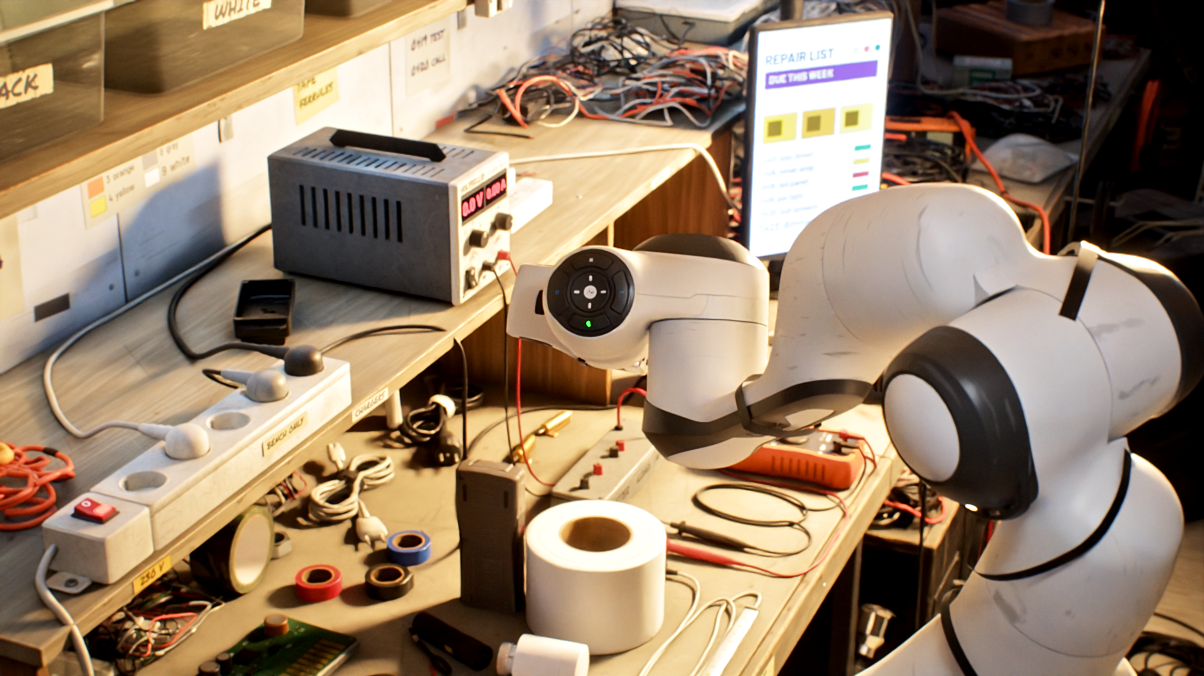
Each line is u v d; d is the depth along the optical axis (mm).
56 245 1921
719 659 1923
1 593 1491
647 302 1387
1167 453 3720
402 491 2271
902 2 3507
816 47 2640
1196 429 3738
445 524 2197
